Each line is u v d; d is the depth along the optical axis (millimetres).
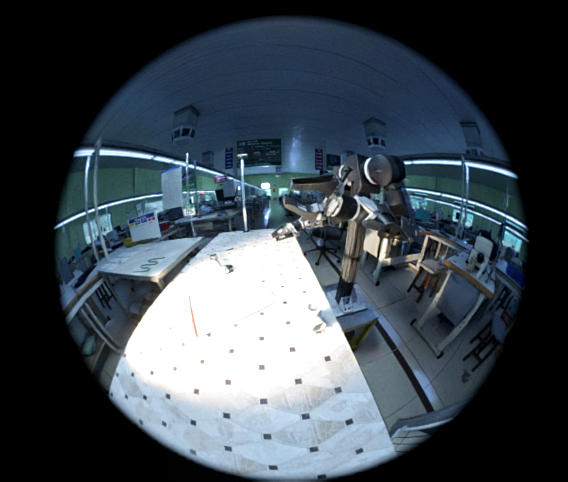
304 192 6012
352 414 100
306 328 339
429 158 1240
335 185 219
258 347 279
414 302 1107
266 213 7289
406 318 943
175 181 689
